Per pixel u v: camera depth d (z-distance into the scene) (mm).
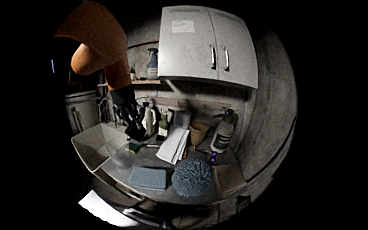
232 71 269
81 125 539
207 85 554
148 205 359
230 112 360
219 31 229
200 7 197
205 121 616
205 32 256
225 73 284
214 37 251
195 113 626
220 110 561
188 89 601
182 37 296
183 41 301
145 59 637
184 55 319
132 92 211
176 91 630
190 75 333
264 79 273
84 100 572
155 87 663
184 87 606
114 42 69
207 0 250
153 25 532
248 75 239
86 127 596
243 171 296
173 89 633
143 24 549
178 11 246
